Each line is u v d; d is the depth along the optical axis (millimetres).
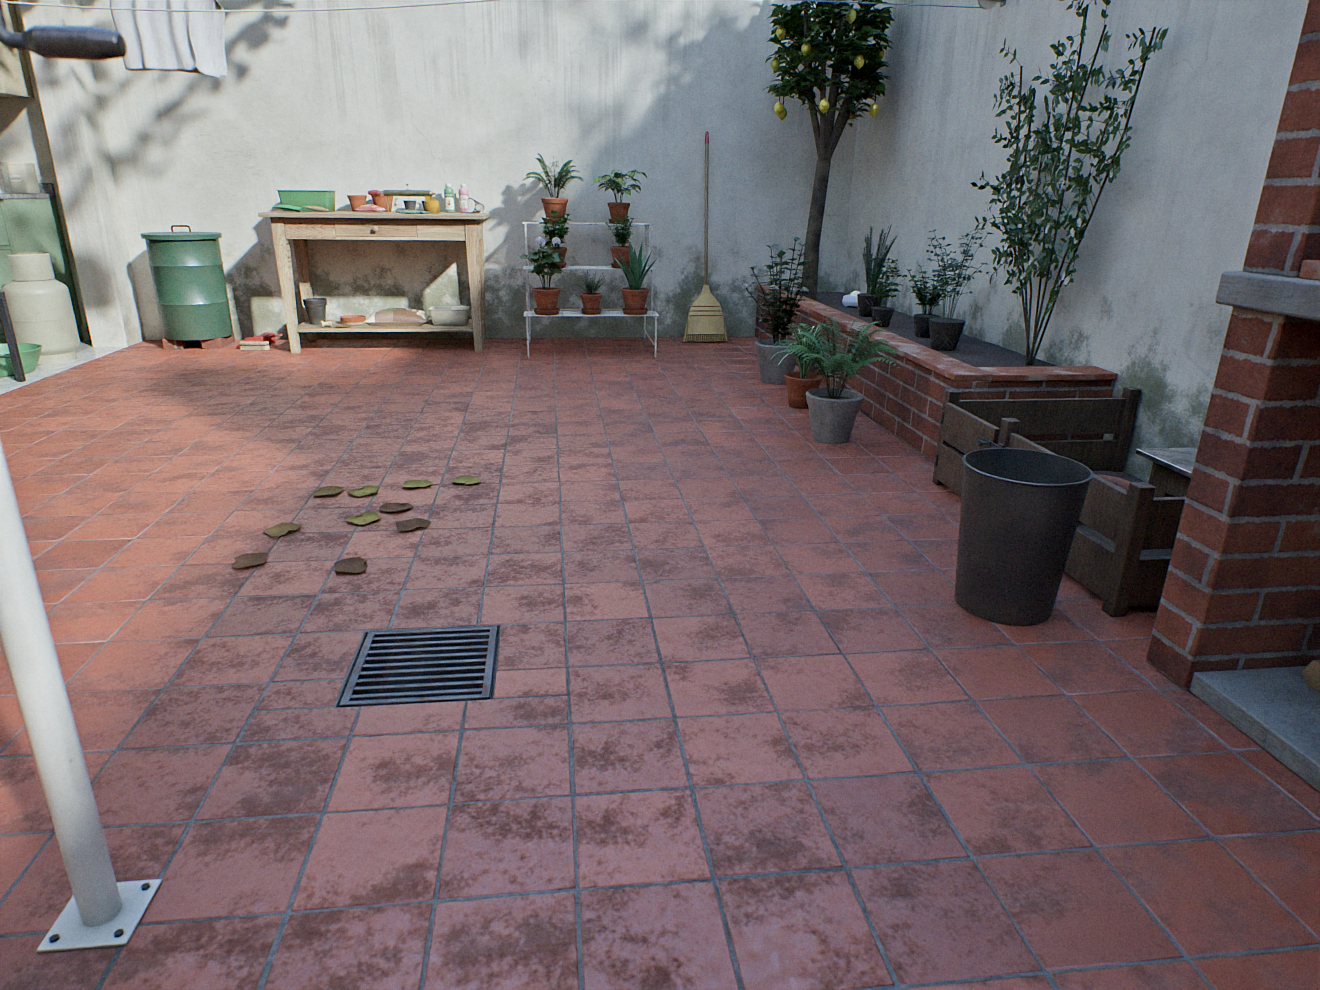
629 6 5056
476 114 5160
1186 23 2638
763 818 1346
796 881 1223
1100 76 3053
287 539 2379
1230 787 1432
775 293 4189
